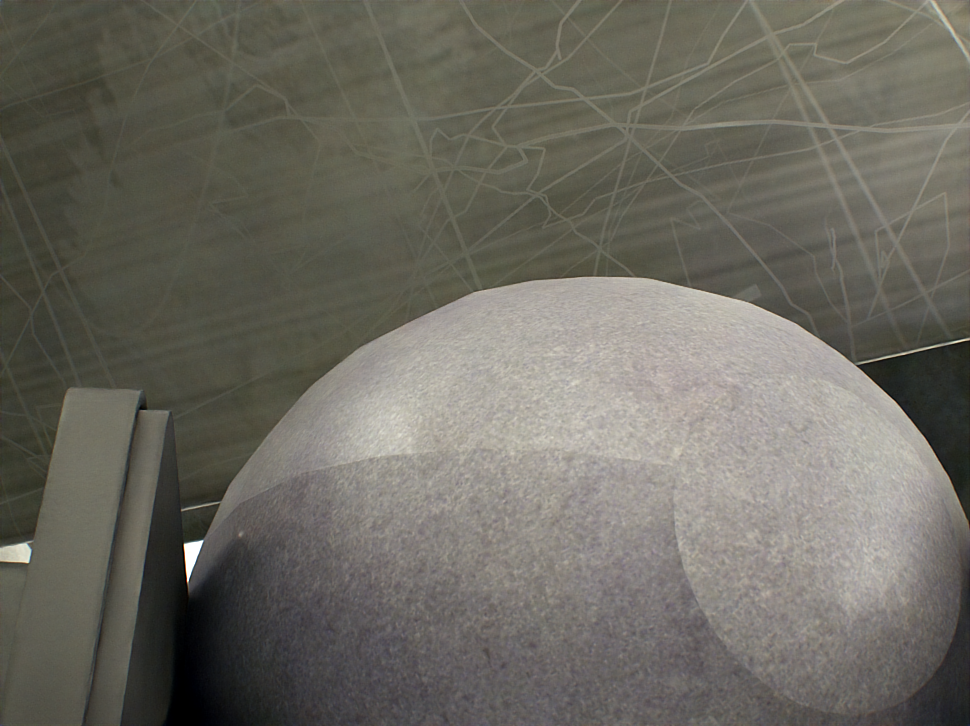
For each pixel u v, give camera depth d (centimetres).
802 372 13.6
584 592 12.4
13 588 13.2
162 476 13.3
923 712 13.0
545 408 13.1
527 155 22.3
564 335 13.7
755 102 21.3
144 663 12.6
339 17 22.8
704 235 21.8
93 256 24.5
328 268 23.4
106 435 13.2
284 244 23.5
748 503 12.6
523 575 12.5
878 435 13.5
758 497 12.7
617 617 12.4
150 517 12.8
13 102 24.5
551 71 22.0
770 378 13.4
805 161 21.2
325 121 23.1
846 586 12.6
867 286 21.2
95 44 23.9
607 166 22.0
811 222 21.3
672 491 12.6
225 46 23.3
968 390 111.6
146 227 24.2
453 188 22.7
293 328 23.7
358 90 22.9
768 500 12.7
